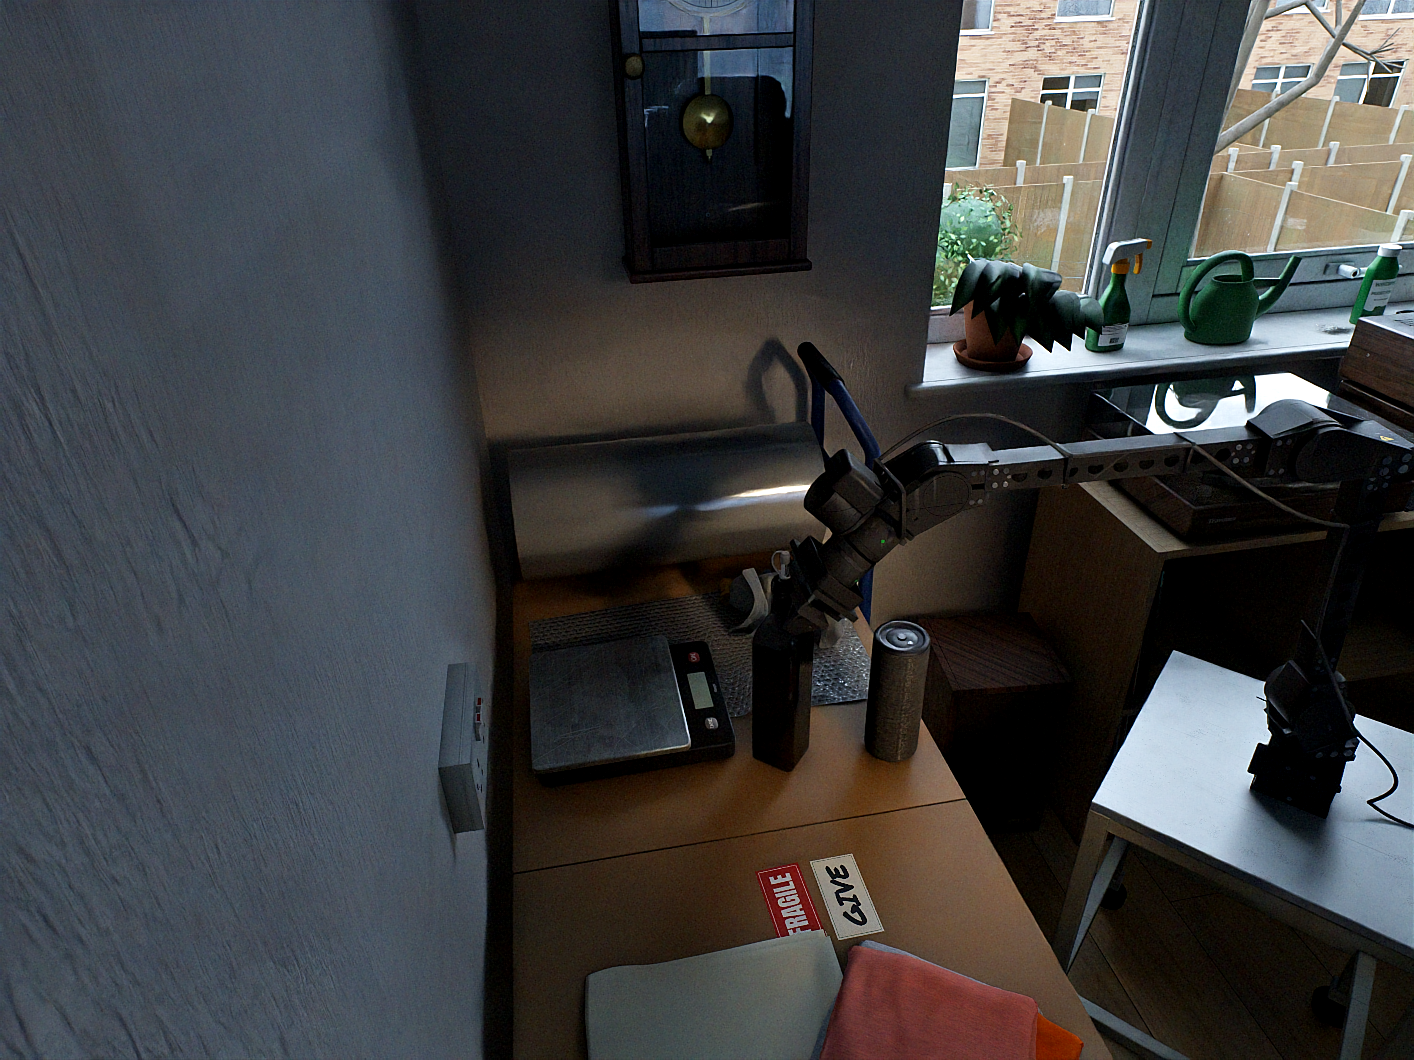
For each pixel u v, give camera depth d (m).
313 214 0.587
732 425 1.767
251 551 0.406
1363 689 2.046
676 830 1.053
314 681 0.475
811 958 0.908
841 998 0.838
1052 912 1.777
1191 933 1.731
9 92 0.257
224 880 0.338
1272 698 1.174
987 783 1.863
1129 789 1.234
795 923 0.944
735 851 1.025
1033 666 1.774
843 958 0.909
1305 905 1.084
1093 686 1.776
